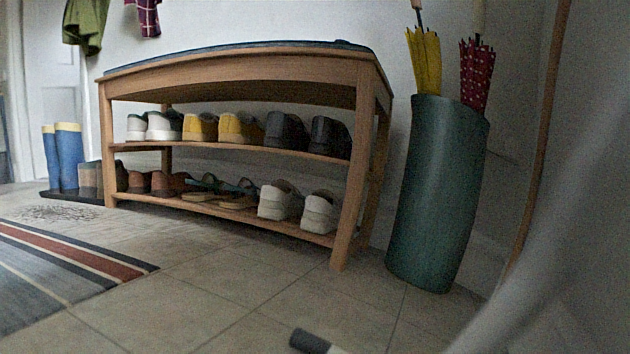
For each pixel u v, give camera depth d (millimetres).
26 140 2092
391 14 310
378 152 576
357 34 438
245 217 711
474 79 202
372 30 395
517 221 370
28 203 1288
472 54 162
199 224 845
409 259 533
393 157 599
